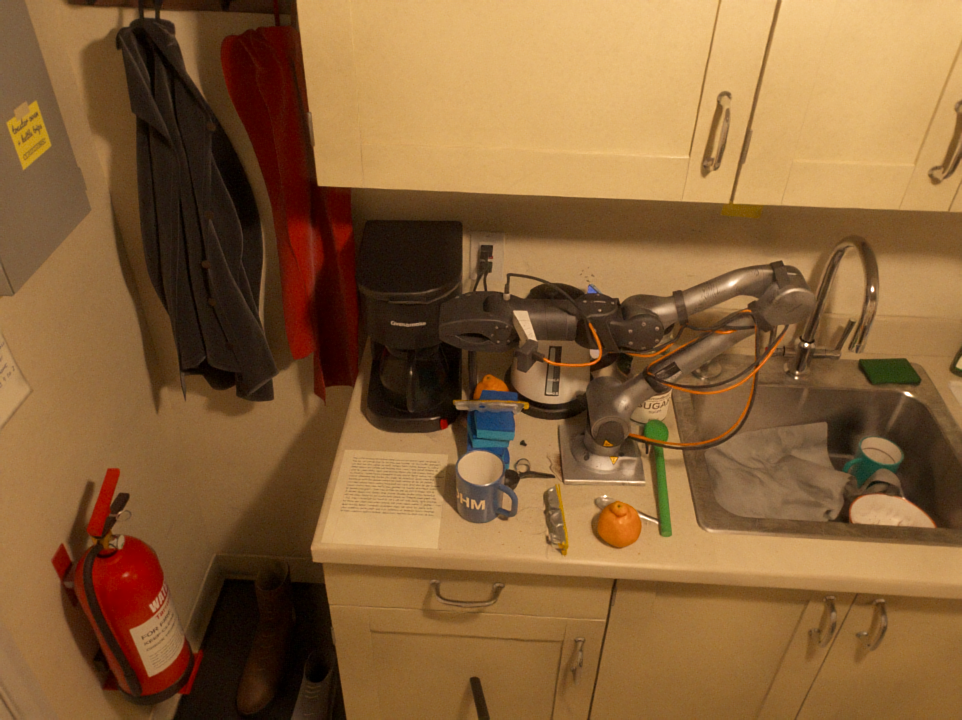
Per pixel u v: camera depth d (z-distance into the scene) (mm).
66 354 1481
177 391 1927
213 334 1595
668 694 1590
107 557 1572
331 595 1432
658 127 1148
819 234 1589
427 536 1320
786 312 1224
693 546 1318
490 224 1610
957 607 1364
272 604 2034
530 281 1688
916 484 1613
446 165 1190
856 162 1163
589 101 1129
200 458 2064
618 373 1664
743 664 1514
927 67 1081
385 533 1323
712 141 1148
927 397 1622
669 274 1661
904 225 1569
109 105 1498
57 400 1458
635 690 1588
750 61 1079
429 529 1332
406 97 1139
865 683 1530
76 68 1459
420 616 1459
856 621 1402
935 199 1187
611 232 1608
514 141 1171
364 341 1807
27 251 1192
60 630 1510
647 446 1436
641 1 1047
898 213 1554
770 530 1343
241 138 1525
